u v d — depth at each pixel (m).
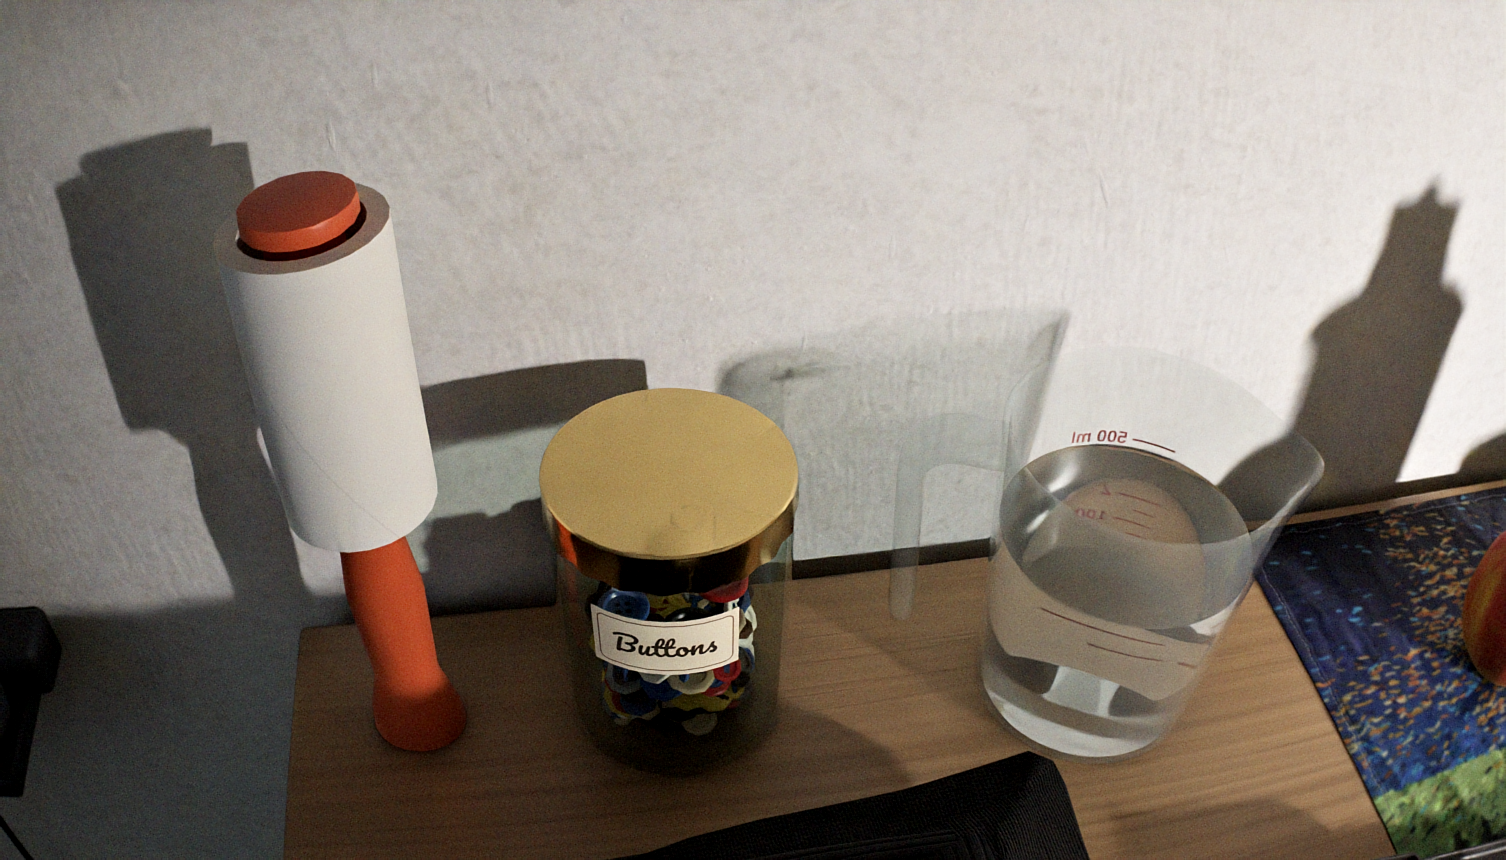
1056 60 0.404
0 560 0.471
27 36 0.333
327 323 0.320
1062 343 0.486
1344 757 0.446
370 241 0.318
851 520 0.531
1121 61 0.407
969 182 0.432
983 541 0.553
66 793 0.581
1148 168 0.438
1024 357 0.488
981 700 0.476
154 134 0.368
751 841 0.370
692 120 0.401
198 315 0.416
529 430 0.473
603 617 0.397
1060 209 0.445
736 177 0.417
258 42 0.356
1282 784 0.438
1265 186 0.450
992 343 0.481
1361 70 0.419
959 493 0.531
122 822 0.603
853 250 0.443
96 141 0.365
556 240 0.422
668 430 0.418
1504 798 0.418
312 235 0.311
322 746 0.455
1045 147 0.426
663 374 0.466
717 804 0.440
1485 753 0.438
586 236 0.423
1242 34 0.405
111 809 0.594
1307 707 0.467
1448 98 0.431
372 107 0.379
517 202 0.410
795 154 0.415
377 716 0.453
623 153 0.405
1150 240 0.459
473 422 0.467
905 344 0.474
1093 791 0.441
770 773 0.451
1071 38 0.399
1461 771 0.432
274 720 0.561
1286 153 0.441
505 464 0.482
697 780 0.448
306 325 0.318
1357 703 0.465
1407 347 0.519
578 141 0.399
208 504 0.471
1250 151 0.438
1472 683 0.468
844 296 0.456
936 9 0.387
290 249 0.311
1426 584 0.516
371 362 0.335
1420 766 0.437
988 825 0.370
